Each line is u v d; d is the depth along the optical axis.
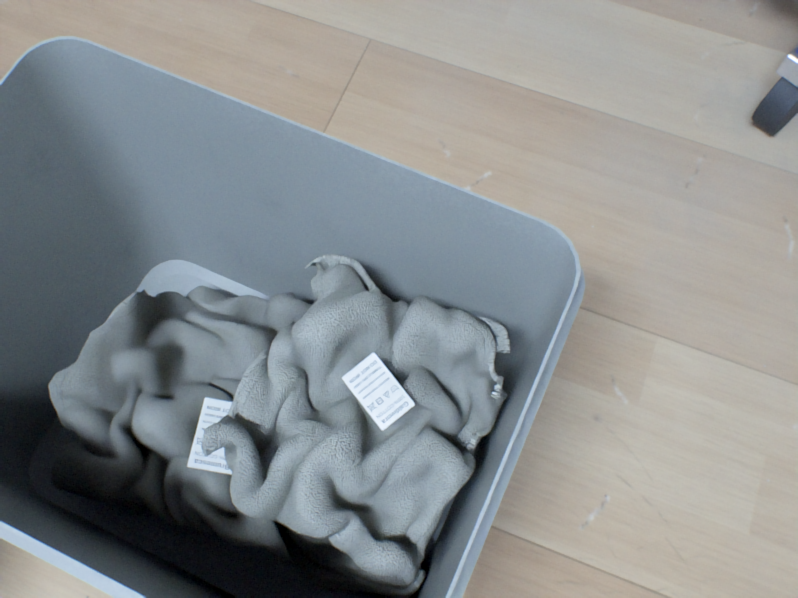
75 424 0.569
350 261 0.520
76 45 0.493
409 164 0.760
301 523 0.458
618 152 0.764
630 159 0.761
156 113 0.522
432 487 0.468
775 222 0.734
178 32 0.820
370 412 0.453
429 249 0.515
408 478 0.462
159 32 0.820
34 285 0.573
